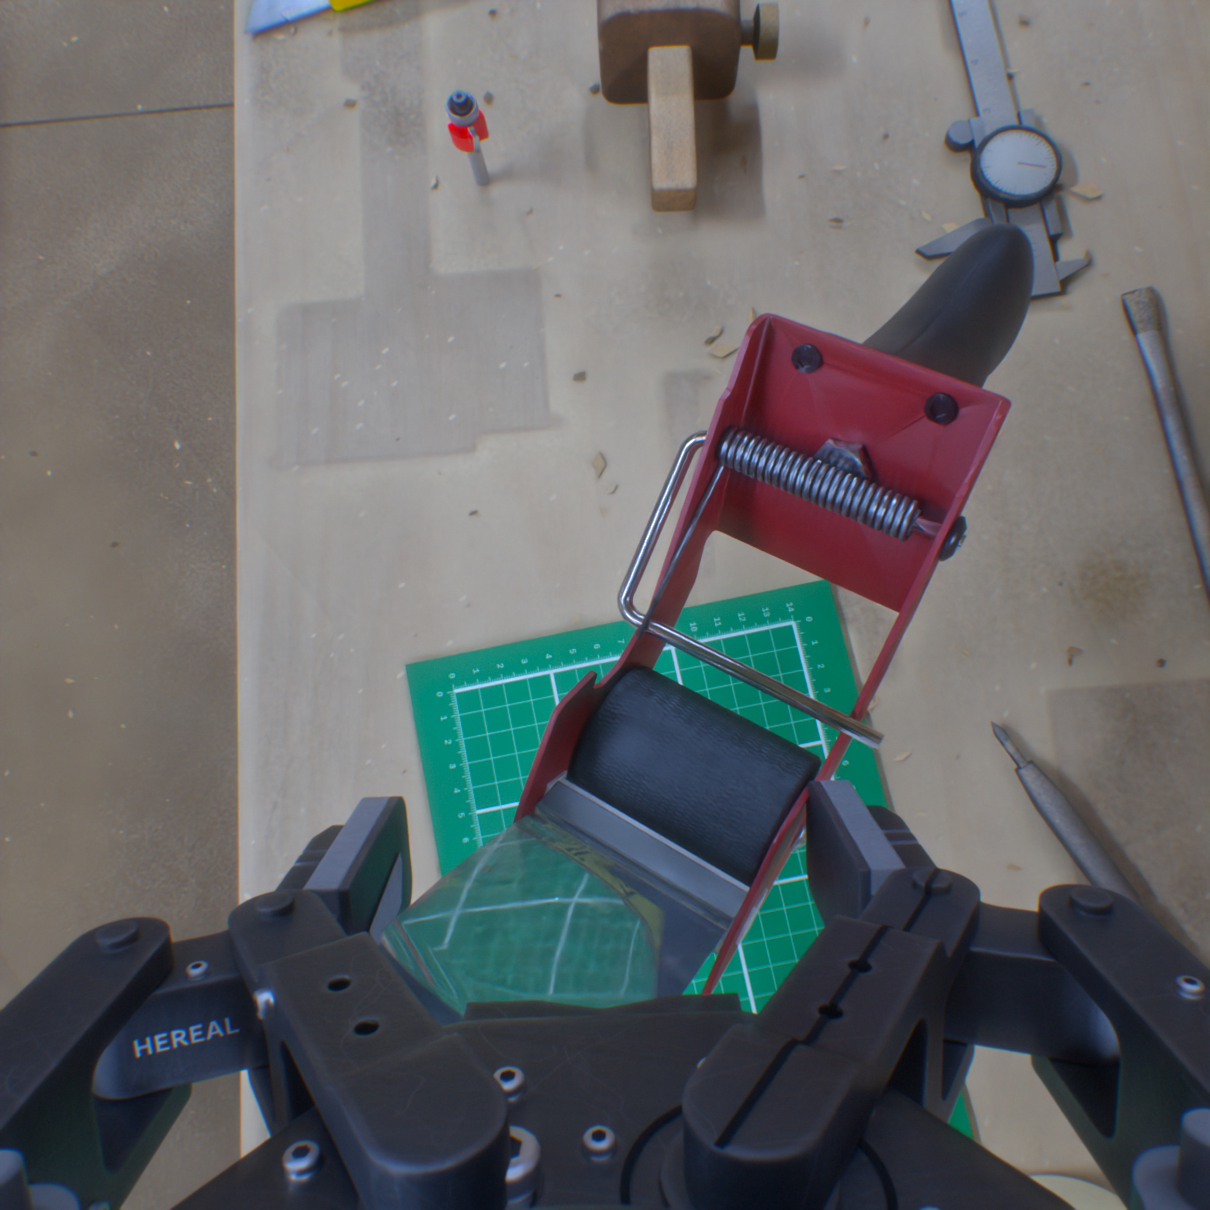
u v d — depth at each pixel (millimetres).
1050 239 413
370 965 105
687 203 399
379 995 99
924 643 387
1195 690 380
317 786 384
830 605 387
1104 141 424
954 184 422
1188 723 378
